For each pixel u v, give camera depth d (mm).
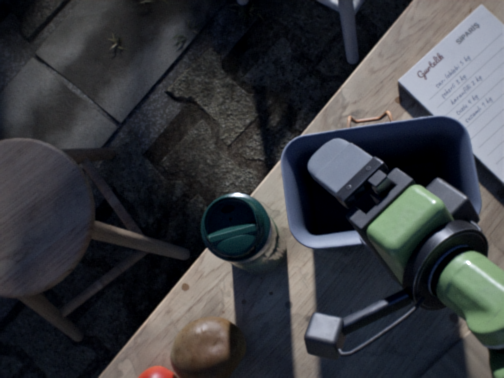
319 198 1023
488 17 1030
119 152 1889
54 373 1812
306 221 936
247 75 1882
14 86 1954
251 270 952
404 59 1046
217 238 803
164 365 1014
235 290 1020
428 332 980
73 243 1393
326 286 1006
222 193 1839
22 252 1404
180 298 1027
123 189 1871
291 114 1853
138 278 1828
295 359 994
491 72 1016
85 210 1400
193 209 1839
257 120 1860
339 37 1872
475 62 1021
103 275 1839
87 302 1833
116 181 1877
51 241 1400
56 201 1413
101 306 1826
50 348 1824
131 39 1942
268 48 1890
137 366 1018
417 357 976
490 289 515
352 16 1689
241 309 1014
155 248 1669
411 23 1054
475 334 507
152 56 1925
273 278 1016
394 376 976
